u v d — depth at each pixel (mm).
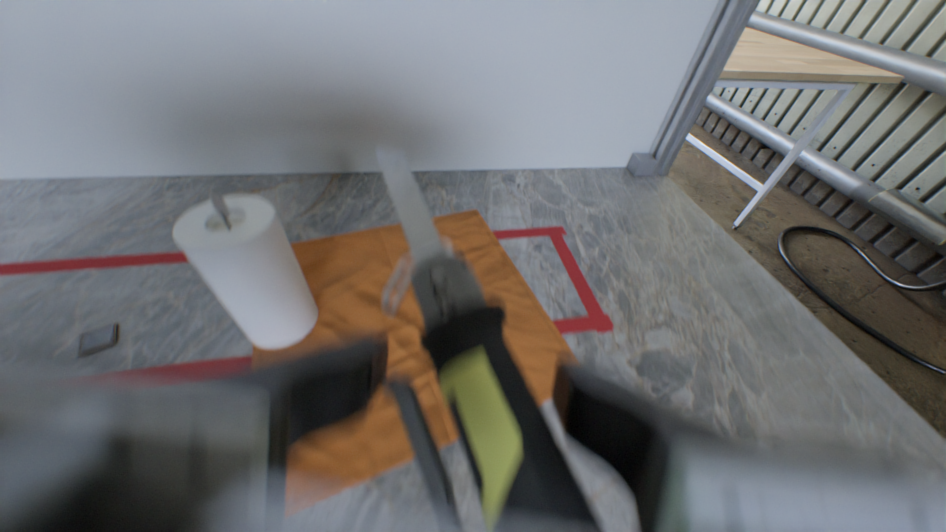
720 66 585
